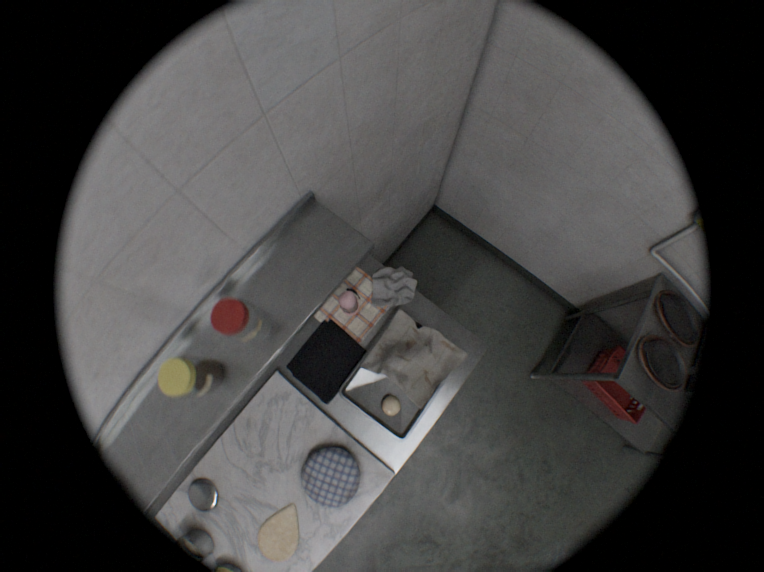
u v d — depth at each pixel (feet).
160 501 3.037
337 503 2.865
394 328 3.639
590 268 5.099
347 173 2.764
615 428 5.176
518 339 6.446
